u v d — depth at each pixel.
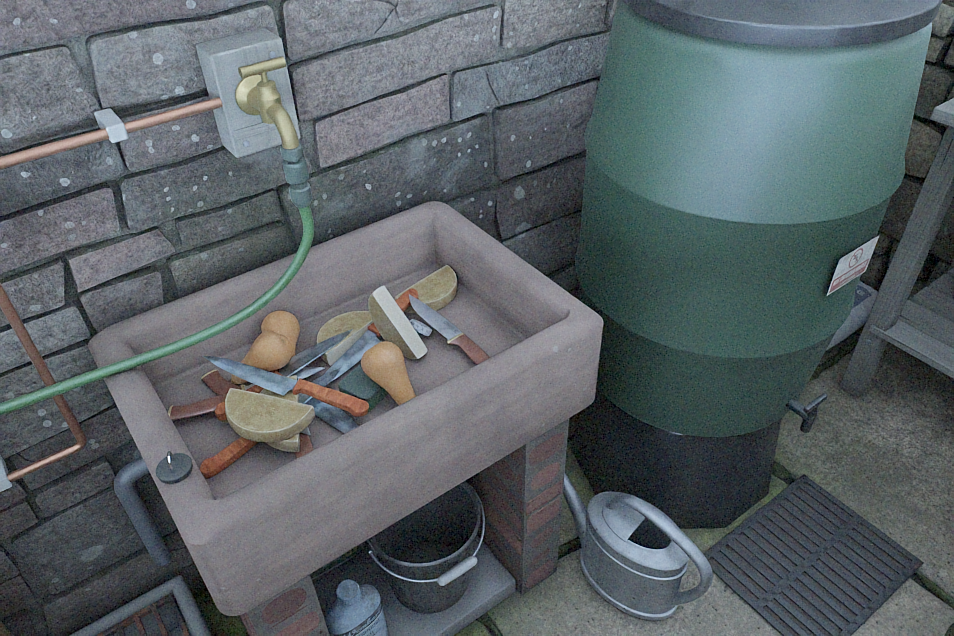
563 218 1.798
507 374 1.108
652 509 1.491
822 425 2.028
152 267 1.235
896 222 2.317
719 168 1.163
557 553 1.659
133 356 1.115
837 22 1.027
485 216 1.625
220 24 1.079
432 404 1.052
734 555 1.721
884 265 2.464
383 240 1.403
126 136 1.019
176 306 1.234
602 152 1.330
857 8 1.054
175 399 1.244
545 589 1.674
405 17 1.259
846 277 1.320
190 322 1.243
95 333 1.242
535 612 1.633
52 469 1.306
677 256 1.283
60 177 1.061
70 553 1.427
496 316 1.388
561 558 1.738
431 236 1.472
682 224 1.242
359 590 1.386
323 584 1.642
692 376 1.441
